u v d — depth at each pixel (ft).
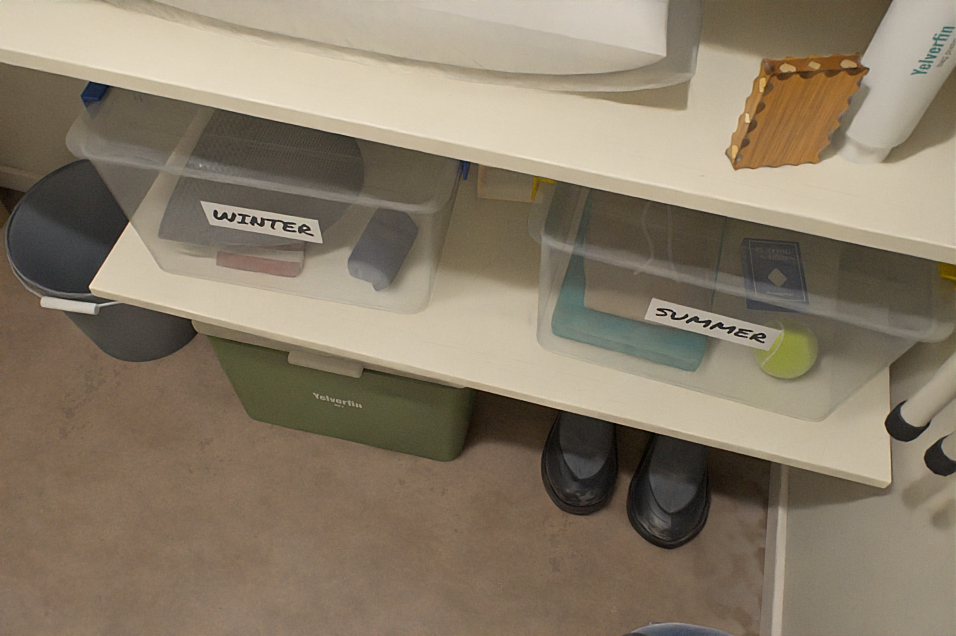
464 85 2.161
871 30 2.327
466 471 4.365
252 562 4.078
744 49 2.268
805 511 3.856
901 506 2.893
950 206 1.981
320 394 3.985
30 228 4.268
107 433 4.426
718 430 2.945
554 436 4.300
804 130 1.933
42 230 4.358
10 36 2.216
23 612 3.922
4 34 2.219
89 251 4.705
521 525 4.216
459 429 4.061
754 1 2.383
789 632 3.696
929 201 1.987
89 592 3.980
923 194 1.999
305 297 3.203
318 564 4.081
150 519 4.180
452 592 4.026
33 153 5.006
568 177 2.047
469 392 3.807
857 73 1.804
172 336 4.548
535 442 4.465
